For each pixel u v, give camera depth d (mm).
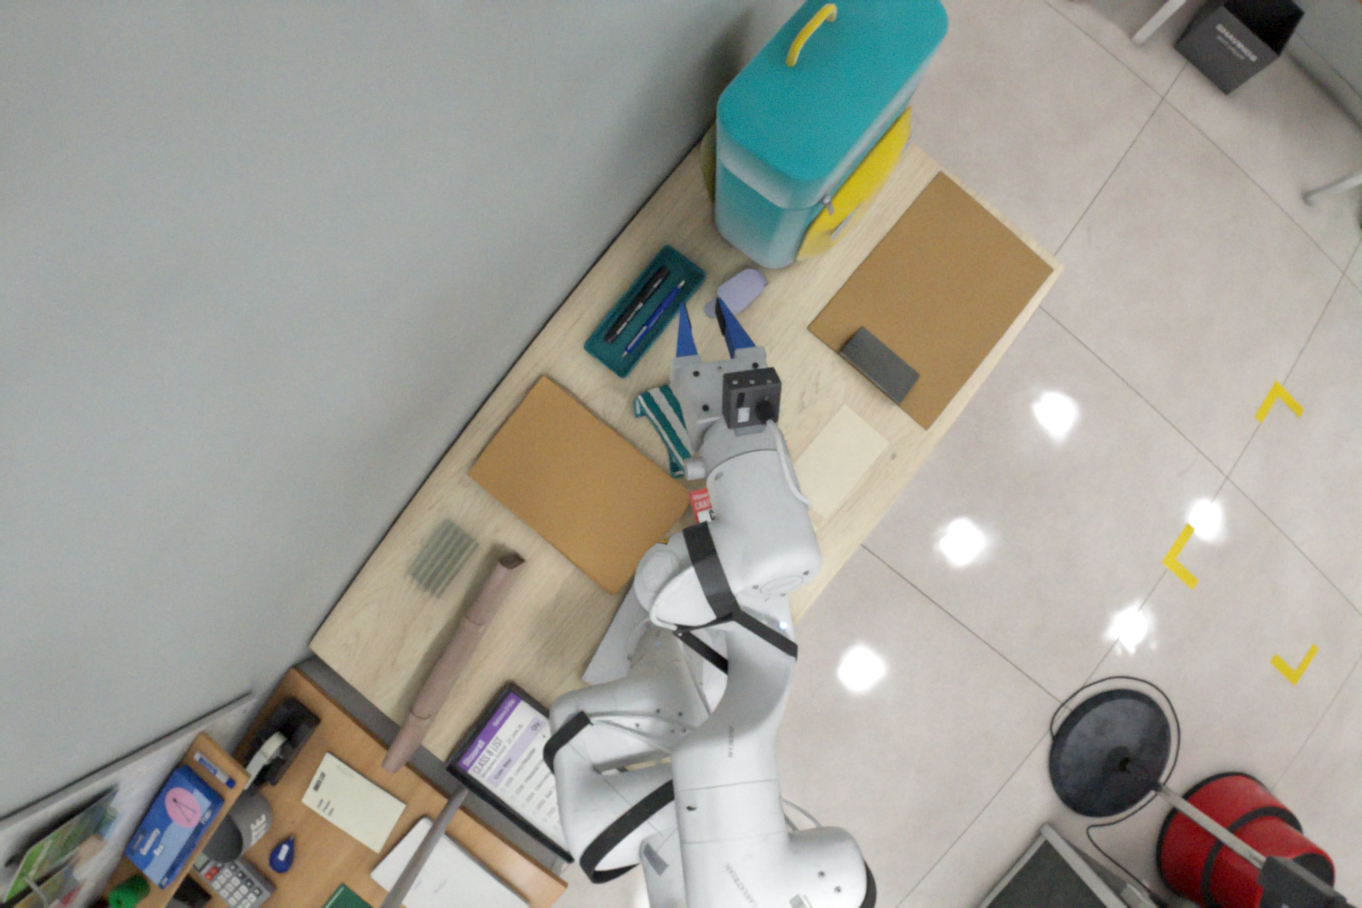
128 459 463
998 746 2007
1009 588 2016
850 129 750
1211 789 1949
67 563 460
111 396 410
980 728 2008
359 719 1143
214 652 808
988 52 2047
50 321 330
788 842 577
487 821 1143
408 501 1130
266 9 327
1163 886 1996
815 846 576
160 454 495
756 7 926
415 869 856
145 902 870
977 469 2023
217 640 796
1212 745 2005
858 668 2012
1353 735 2004
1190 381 2028
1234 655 2011
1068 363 2029
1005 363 2029
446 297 771
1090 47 2048
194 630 724
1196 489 2021
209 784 874
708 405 687
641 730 792
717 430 678
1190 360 2029
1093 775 1961
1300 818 1999
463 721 1116
